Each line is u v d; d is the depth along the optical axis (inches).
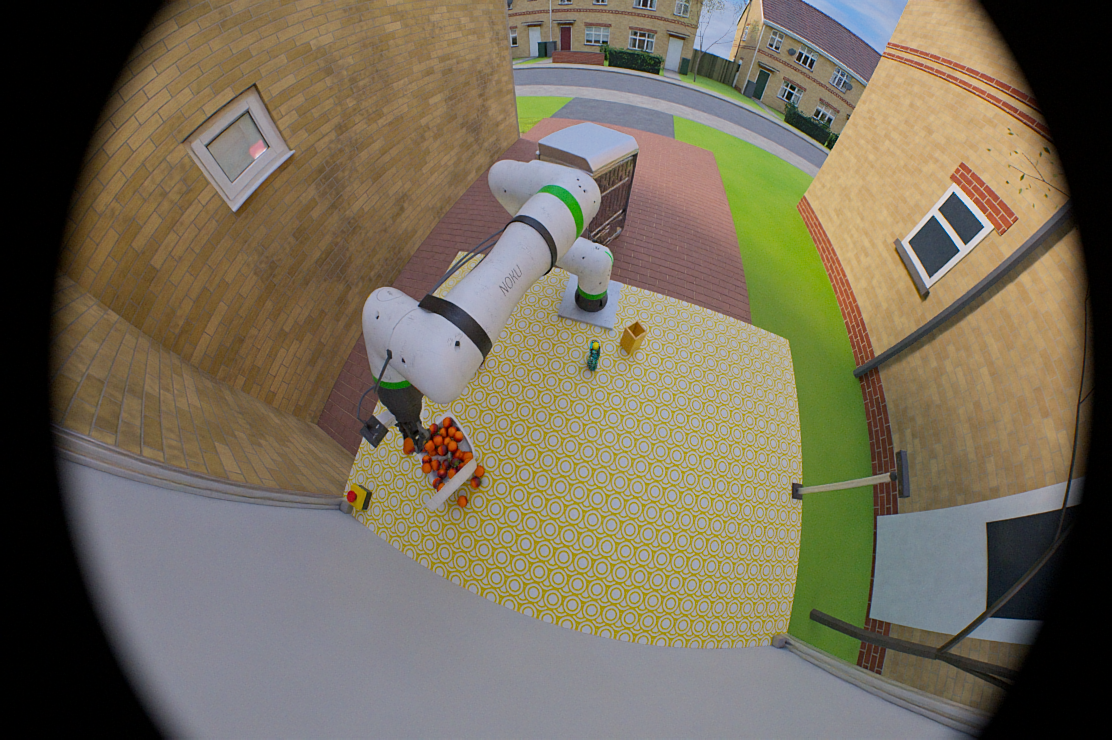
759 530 26.78
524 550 27.07
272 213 35.35
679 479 30.34
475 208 110.58
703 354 37.92
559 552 27.03
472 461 26.73
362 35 31.82
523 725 8.79
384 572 19.63
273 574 8.92
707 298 86.89
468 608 20.95
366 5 25.76
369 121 52.28
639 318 40.62
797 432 32.15
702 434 32.71
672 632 22.39
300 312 53.40
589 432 33.07
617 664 17.59
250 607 5.22
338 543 19.07
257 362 41.17
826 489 22.53
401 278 92.09
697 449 31.88
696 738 7.95
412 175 81.17
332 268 61.33
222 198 20.26
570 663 16.76
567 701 11.82
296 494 19.34
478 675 12.19
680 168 133.09
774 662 15.52
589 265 32.86
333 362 70.45
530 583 25.46
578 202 16.56
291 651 5.30
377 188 67.91
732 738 7.16
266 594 7.03
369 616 12.56
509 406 34.52
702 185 125.00
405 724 5.86
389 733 4.85
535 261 15.05
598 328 39.76
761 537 26.35
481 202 112.72
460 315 11.90
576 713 10.70
